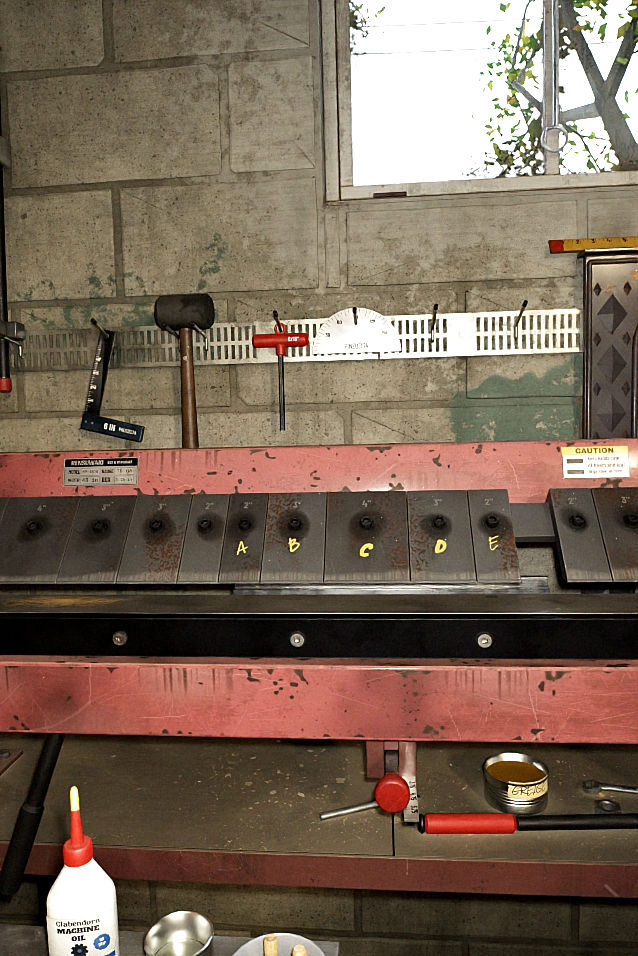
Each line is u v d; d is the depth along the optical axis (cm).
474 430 120.4
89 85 121.1
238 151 119.7
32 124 122.7
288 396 123.1
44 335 126.2
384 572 81.1
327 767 103.7
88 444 127.4
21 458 98.4
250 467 94.9
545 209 115.8
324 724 77.8
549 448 91.3
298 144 118.7
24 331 123.8
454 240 117.7
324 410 122.8
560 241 115.3
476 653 77.7
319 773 102.0
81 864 48.5
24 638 82.7
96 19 119.9
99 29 120.0
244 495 89.7
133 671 79.3
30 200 124.1
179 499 90.3
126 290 124.0
